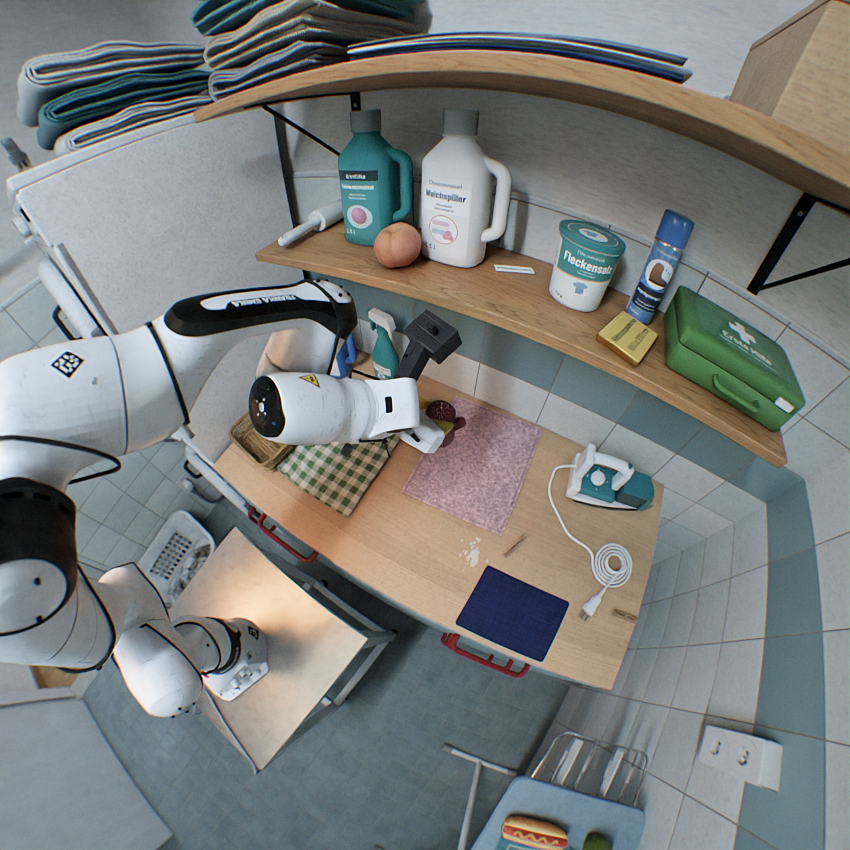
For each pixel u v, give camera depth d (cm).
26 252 43.9
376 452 87.0
